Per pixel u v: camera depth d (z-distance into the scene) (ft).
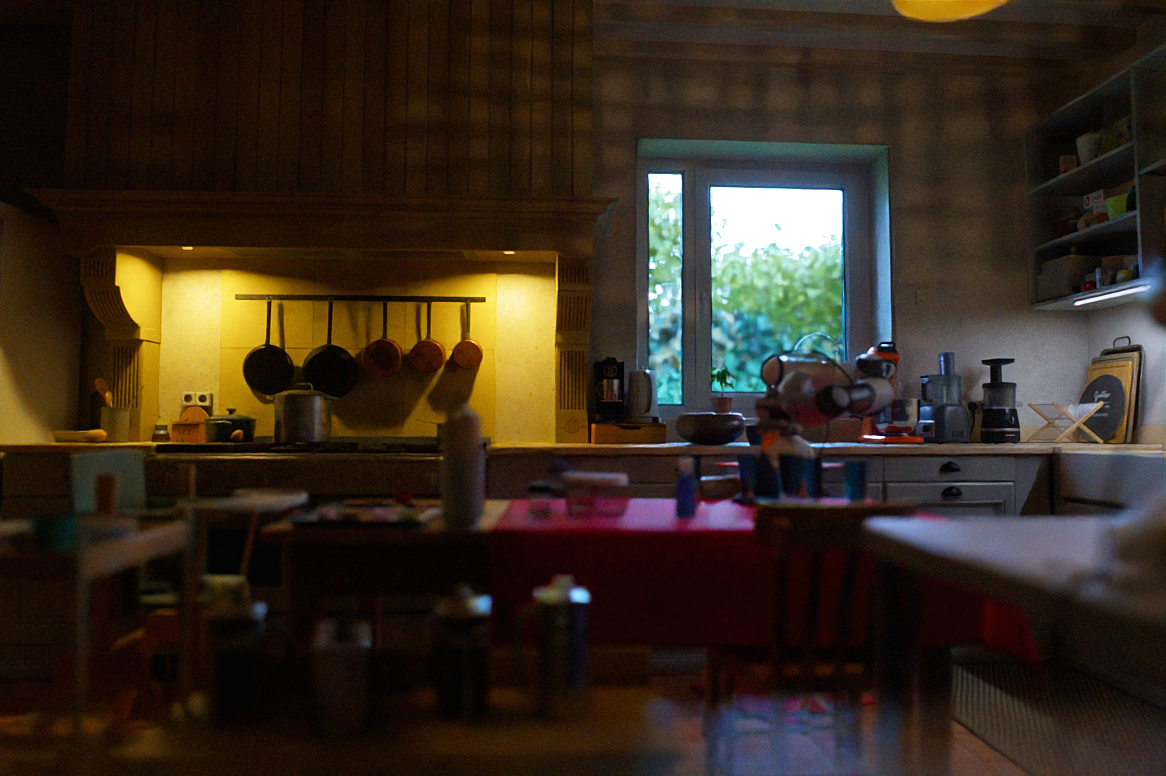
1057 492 11.181
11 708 9.011
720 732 6.664
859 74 13.515
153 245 10.675
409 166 10.971
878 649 5.092
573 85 11.182
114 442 11.345
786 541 5.438
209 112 10.828
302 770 4.246
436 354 12.441
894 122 13.512
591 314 13.002
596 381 12.036
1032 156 13.370
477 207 10.813
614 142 13.174
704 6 11.935
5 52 12.595
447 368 12.740
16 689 9.673
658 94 13.265
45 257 11.351
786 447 9.504
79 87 10.727
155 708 6.020
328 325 12.522
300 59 10.946
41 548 4.431
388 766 4.277
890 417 11.788
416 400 12.682
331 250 11.966
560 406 12.353
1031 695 9.582
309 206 10.676
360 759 4.171
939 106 13.581
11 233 10.592
